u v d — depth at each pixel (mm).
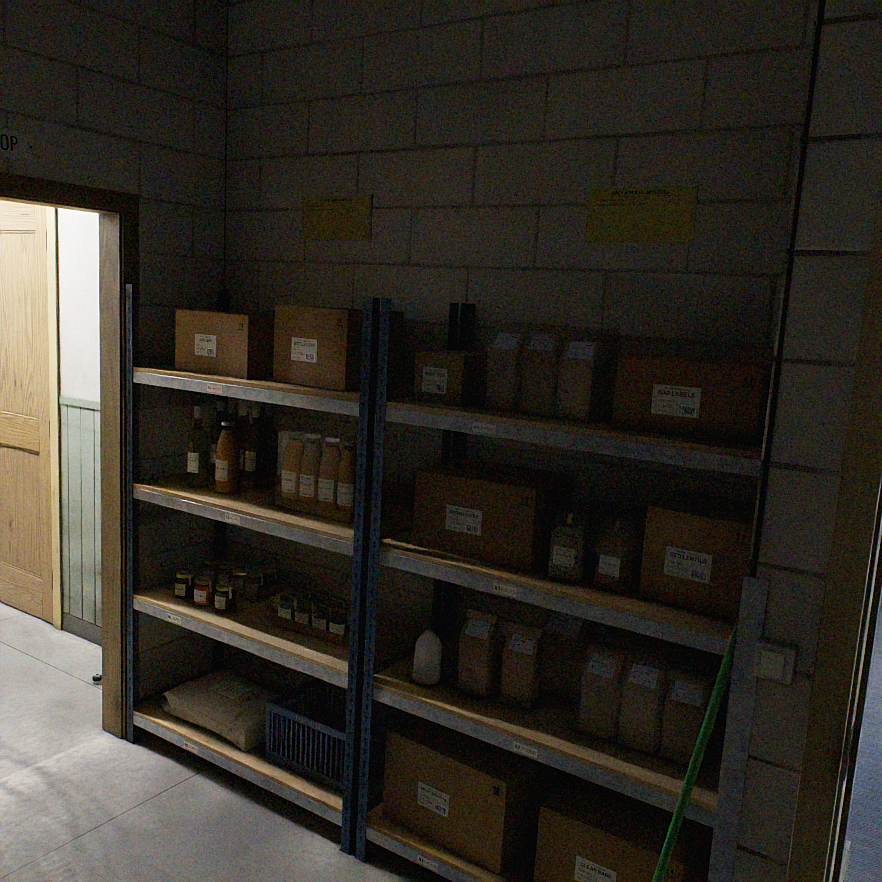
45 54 2782
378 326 2538
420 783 2662
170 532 3477
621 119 2532
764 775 1692
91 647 4264
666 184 2476
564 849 2397
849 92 1487
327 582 3383
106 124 2995
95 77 2937
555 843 2412
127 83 3042
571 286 2675
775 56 2281
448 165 2878
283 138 3272
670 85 2443
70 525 4326
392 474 3147
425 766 2644
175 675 3604
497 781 2485
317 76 3149
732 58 2342
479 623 2600
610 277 2601
